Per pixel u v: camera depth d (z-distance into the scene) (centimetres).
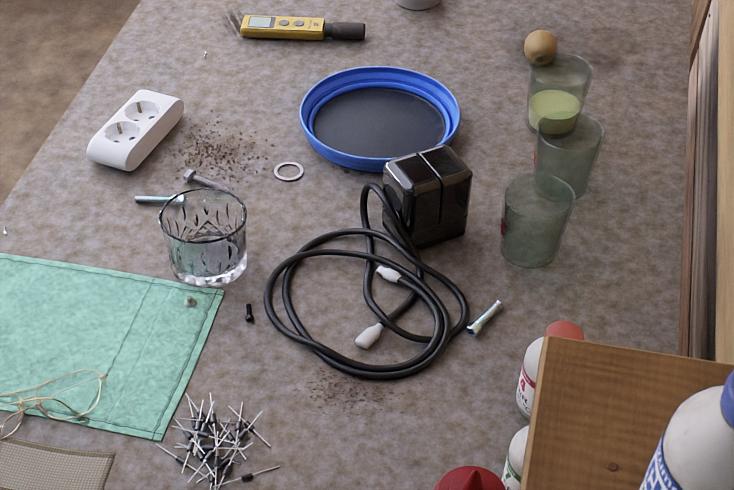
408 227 120.2
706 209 145.1
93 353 113.4
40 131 248.5
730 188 119.7
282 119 140.7
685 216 164.2
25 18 280.4
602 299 118.9
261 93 144.6
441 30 154.7
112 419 107.6
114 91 144.9
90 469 103.6
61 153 136.0
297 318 116.2
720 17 151.6
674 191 131.1
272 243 124.9
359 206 129.3
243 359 113.1
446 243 124.9
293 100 143.5
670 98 143.7
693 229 153.8
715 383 56.1
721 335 109.6
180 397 109.4
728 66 136.7
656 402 55.3
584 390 55.8
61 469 103.6
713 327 124.7
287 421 107.6
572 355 57.4
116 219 127.7
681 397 55.5
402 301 118.7
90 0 286.3
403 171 117.9
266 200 130.0
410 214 118.5
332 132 138.3
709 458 42.5
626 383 56.1
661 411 54.9
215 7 158.9
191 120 140.6
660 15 157.3
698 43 188.7
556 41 148.2
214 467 103.4
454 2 159.7
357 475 103.3
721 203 123.6
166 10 158.3
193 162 134.8
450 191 118.3
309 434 106.5
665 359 57.2
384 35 153.9
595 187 131.6
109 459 104.4
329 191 131.1
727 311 108.8
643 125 139.8
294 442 105.9
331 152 132.1
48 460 104.3
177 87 145.5
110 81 146.4
